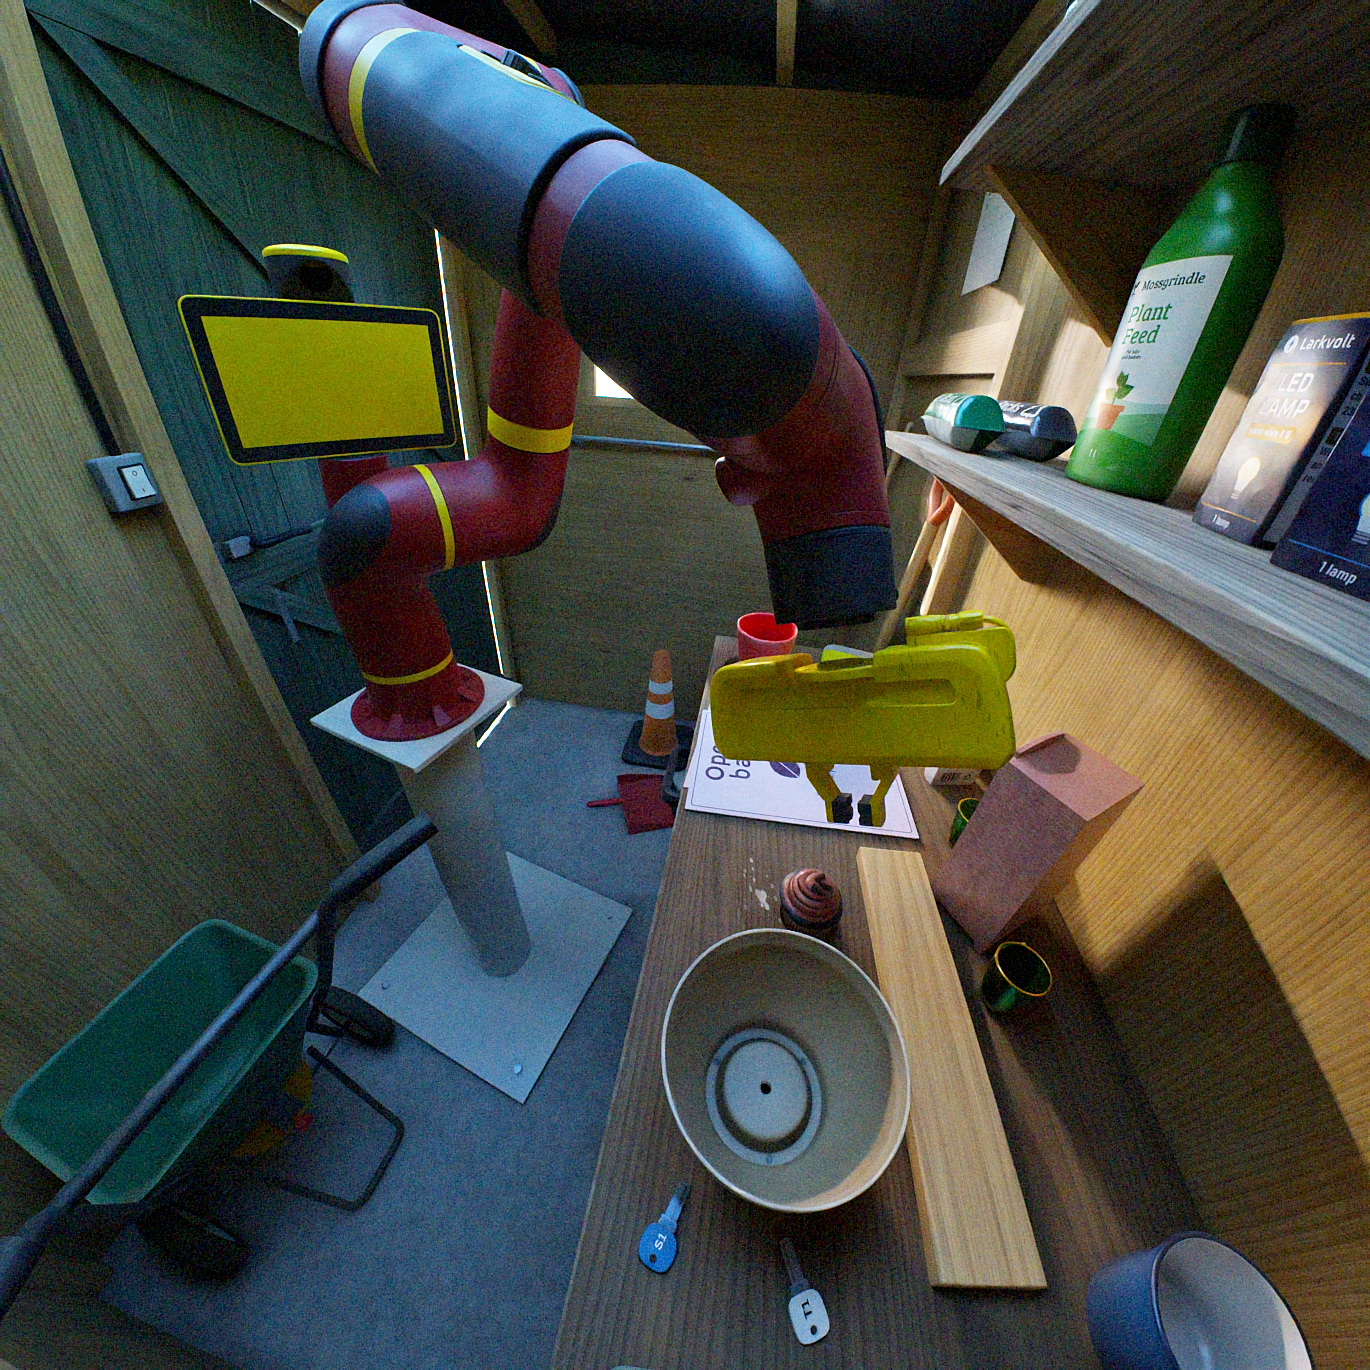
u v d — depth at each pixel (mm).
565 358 513
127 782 717
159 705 758
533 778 1793
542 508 637
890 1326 242
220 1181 783
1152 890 383
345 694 1195
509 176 184
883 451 293
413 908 1319
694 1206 288
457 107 193
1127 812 426
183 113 623
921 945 436
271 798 1004
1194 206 264
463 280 1370
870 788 633
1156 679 413
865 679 293
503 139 184
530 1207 822
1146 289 297
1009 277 768
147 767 747
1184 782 370
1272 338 321
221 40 628
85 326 565
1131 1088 349
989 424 461
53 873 619
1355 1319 182
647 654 2005
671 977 418
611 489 1661
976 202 929
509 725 2041
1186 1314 234
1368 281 253
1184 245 267
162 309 667
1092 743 486
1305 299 295
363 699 756
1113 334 497
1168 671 401
